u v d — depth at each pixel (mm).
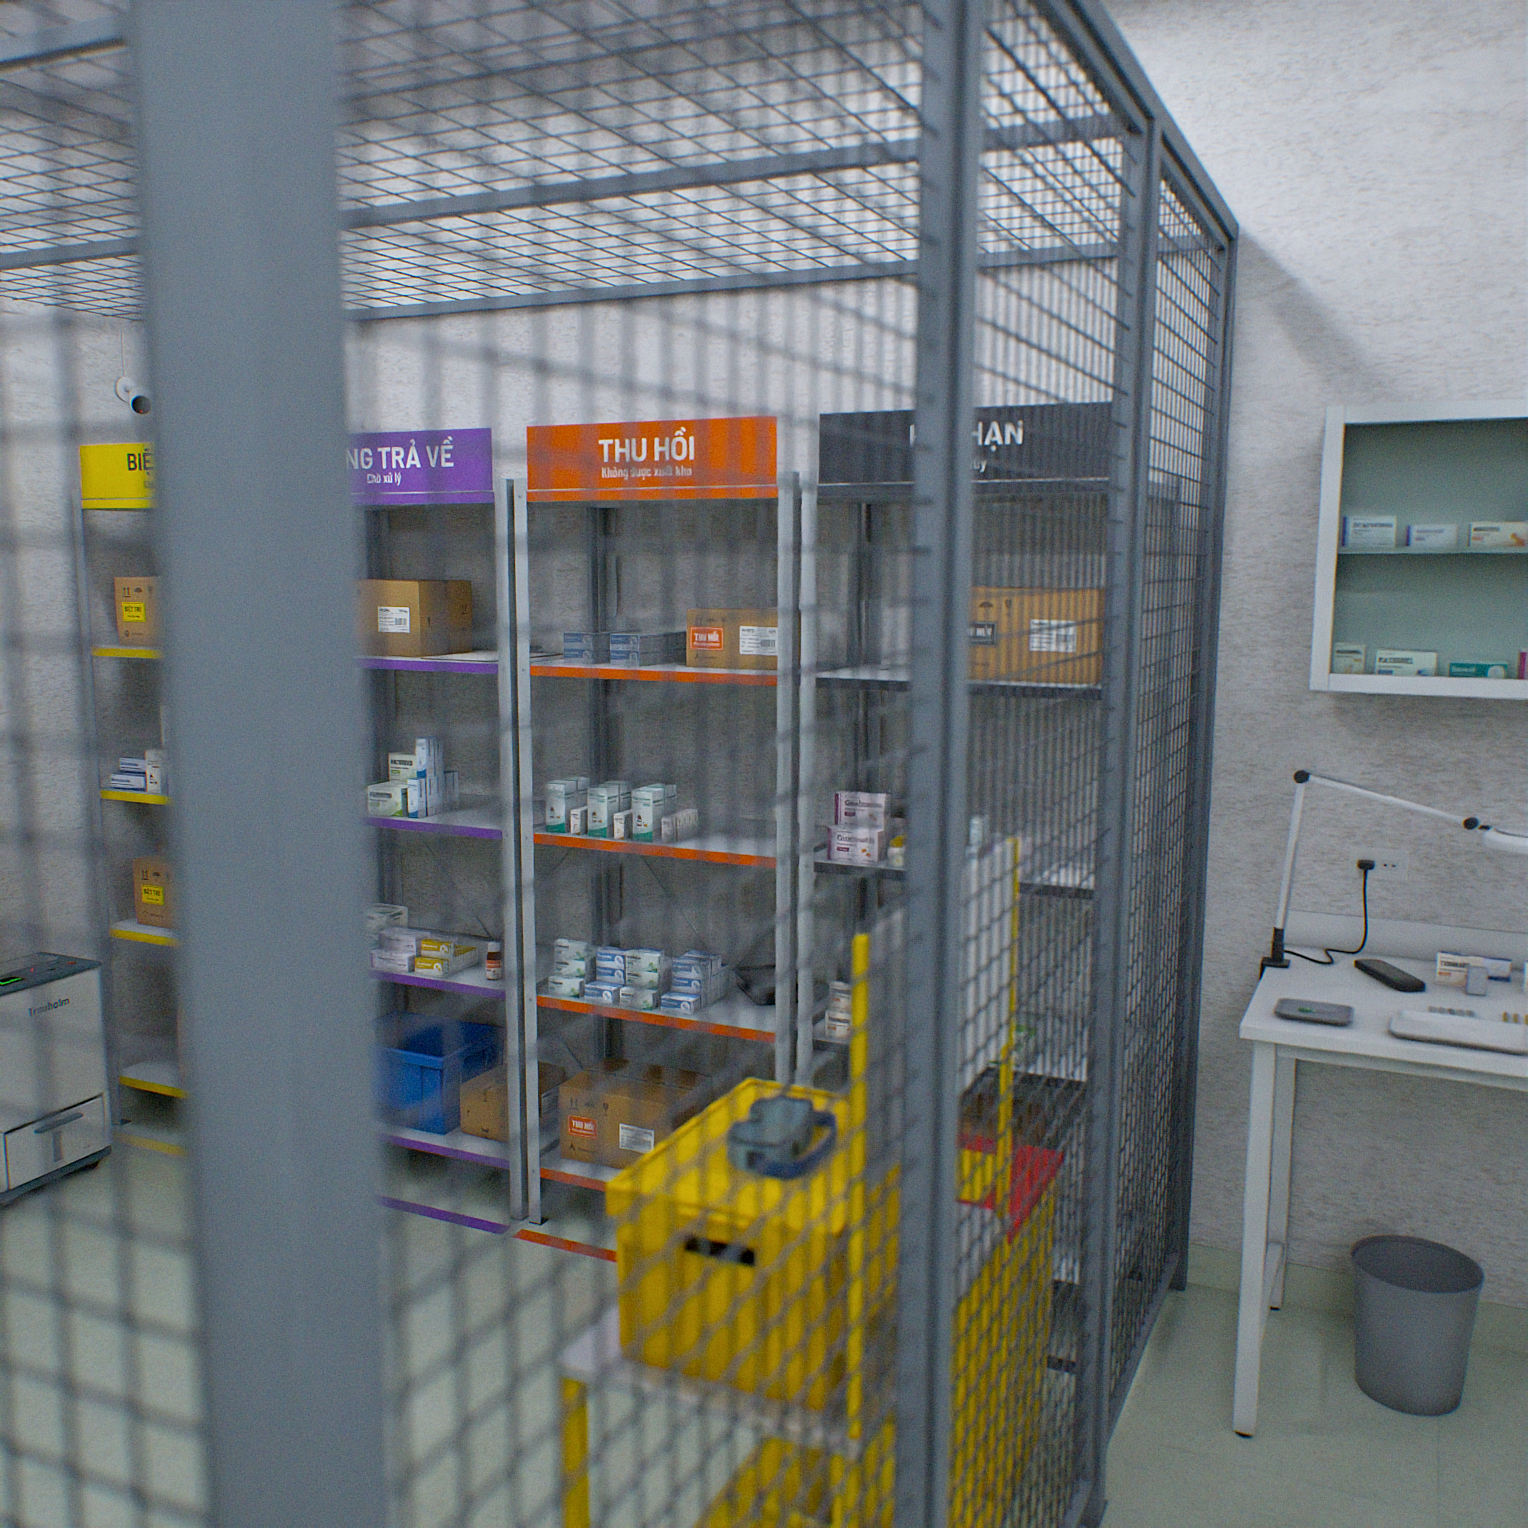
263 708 619
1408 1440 2846
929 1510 1629
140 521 4451
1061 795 2068
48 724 4202
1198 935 3300
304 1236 657
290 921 636
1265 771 3243
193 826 663
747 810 1107
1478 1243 3179
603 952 3643
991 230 1578
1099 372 2114
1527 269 2902
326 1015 661
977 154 1445
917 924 1515
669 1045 1016
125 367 4364
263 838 629
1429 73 2932
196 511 621
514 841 3630
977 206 1456
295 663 628
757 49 3536
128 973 4521
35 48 1938
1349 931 3194
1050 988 3524
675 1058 4016
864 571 3542
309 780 641
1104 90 2023
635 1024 976
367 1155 712
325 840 652
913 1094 1543
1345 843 3190
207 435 613
